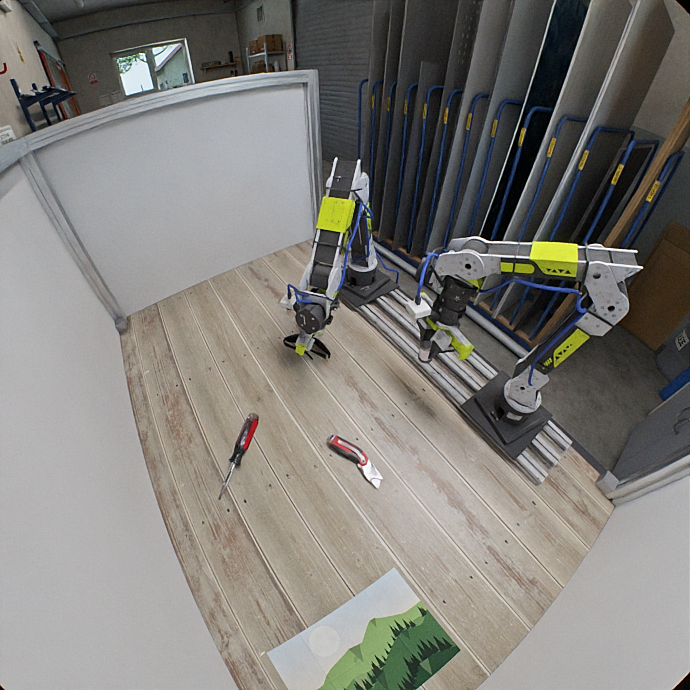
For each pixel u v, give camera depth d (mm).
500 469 638
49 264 557
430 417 739
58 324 513
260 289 1080
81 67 3674
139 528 453
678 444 864
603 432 1493
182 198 879
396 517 584
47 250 566
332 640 428
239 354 882
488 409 690
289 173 1043
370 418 743
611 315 381
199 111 731
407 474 646
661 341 1831
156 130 698
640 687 157
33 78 1667
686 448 385
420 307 558
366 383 811
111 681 186
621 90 923
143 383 812
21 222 464
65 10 2645
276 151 957
